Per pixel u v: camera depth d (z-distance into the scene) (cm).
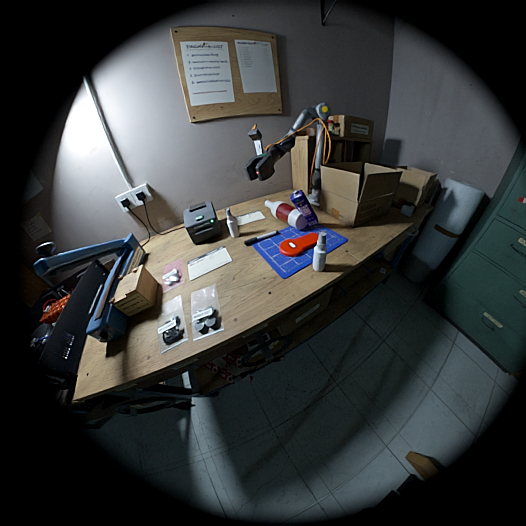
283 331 79.8
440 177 91.3
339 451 47.5
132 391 24.6
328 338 102.1
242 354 80.3
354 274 111.1
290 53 46.8
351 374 80.7
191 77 38.3
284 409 69.2
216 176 74.2
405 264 133.8
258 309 34.5
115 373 20.6
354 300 101.8
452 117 59.2
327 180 58.7
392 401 62.2
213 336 29.6
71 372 19.9
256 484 36.4
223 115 56.1
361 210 54.0
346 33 43.9
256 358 78.3
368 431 52.8
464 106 47.7
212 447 50.7
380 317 108.1
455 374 60.3
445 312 91.2
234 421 63.7
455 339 78.0
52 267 14.5
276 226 63.1
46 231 32.4
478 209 72.4
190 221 52.9
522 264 35.9
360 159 106.4
